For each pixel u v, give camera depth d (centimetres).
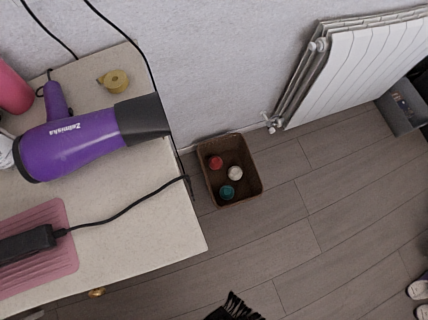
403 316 94.2
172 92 69.2
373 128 126.3
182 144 107.0
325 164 117.9
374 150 121.8
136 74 40.6
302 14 55.9
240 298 96.8
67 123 29.0
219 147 112.3
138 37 45.9
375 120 128.1
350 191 113.8
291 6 52.1
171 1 40.8
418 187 115.8
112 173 34.8
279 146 119.9
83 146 29.4
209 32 52.4
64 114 32.6
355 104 108.1
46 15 32.7
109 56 42.0
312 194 112.7
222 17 49.3
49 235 28.9
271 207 110.1
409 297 97.1
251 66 71.5
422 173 118.7
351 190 114.0
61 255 30.2
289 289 98.5
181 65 59.8
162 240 32.1
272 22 55.8
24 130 36.6
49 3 31.3
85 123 29.5
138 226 32.6
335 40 55.3
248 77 76.7
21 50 35.9
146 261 31.1
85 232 31.9
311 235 106.5
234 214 108.6
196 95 75.6
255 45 62.6
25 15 31.3
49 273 29.3
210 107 86.1
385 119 127.8
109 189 34.0
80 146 29.2
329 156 119.4
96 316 90.8
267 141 120.5
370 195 113.5
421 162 120.9
